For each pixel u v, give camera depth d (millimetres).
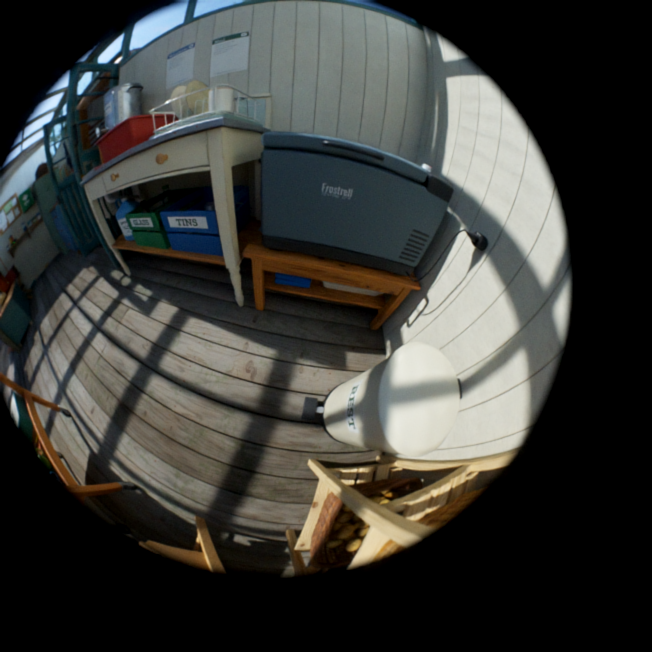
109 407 370
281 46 221
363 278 567
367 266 544
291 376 621
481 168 143
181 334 720
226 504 205
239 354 680
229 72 352
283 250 605
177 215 555
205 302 865
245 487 278
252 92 448
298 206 446
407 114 341
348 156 318
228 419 480
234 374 615
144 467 234
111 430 293
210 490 245
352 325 806
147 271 1020
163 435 376
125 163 365
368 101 374
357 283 591
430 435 127
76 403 279
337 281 607
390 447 159
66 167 619
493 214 151
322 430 456
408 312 577
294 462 366
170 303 842
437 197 289
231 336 739
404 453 130
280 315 832
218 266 1077
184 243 654
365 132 498
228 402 530
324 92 401
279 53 259
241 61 300
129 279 955
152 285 928
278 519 164
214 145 330
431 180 268
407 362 250
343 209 418
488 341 158
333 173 355
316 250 538
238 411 508
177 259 1123
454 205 313
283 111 514
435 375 207
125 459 220
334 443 412
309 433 451
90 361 489
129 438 308
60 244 1104
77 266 1054
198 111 358
